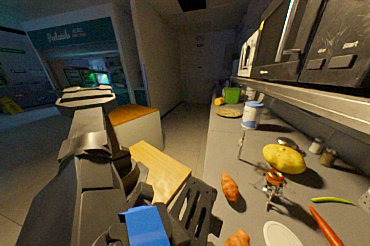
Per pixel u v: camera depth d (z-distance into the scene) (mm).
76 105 202
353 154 427
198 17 2740
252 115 667
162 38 2797
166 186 460
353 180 367
